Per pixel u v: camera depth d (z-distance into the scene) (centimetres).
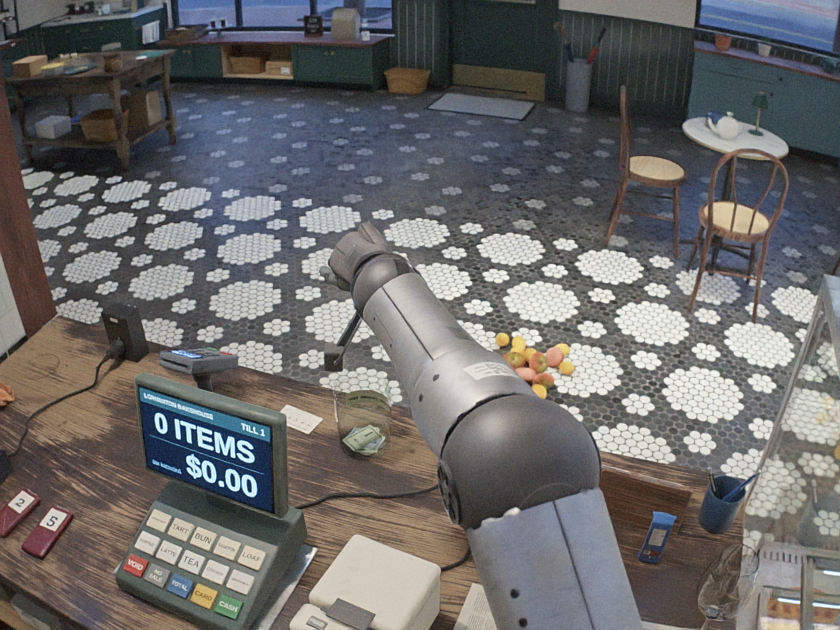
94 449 132.0
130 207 449.0
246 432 99.1
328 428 139.8
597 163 508.5
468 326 332.7
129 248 399.5
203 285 363.2
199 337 324.1
